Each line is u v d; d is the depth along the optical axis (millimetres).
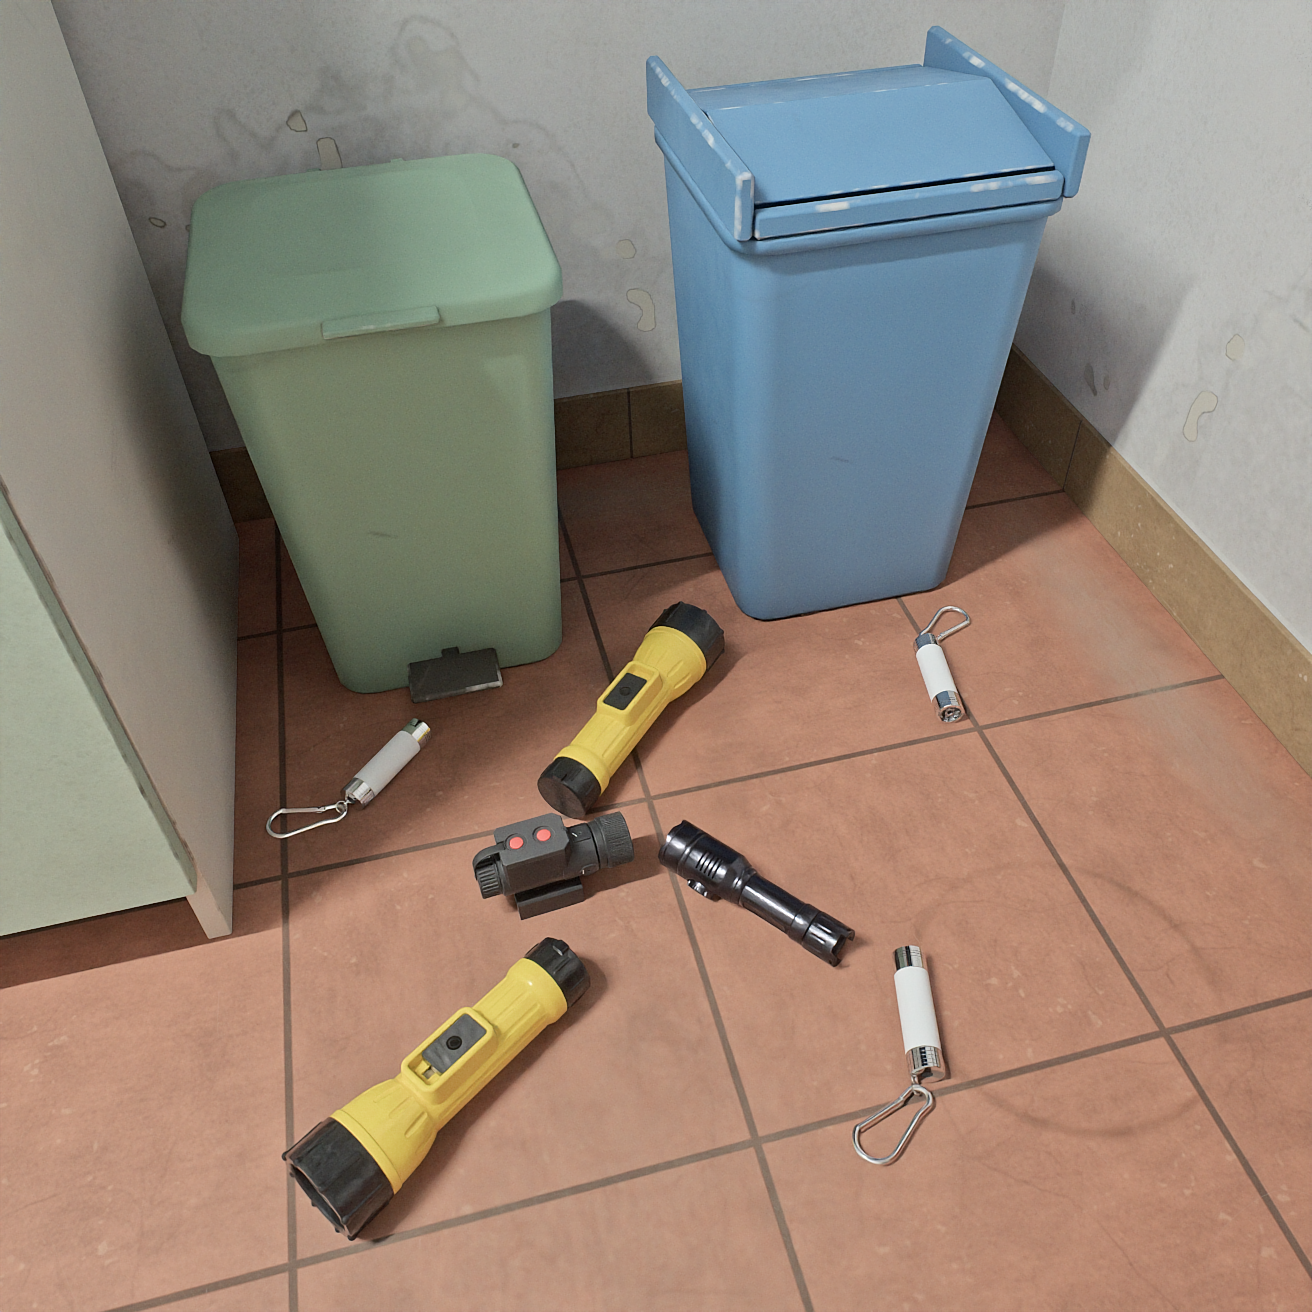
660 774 997
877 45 1102
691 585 1176
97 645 701
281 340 794
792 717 1042
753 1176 751
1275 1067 796
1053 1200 736
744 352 917
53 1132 783
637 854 937
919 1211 733
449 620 1029
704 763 1005
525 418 900
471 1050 756
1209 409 1026
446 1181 753
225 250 858
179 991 857
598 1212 737
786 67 1095
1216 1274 703
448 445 899
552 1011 803
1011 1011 830
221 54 973
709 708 1052
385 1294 705
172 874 800
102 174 946
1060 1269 707
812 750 1013
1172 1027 819
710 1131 773
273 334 790
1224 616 1047
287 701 1071
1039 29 1131
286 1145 773
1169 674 1070
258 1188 753
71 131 873
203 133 1009
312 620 1151
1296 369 916
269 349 796
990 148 877
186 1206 746
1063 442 1257
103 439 800
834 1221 730
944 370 963
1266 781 977
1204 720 1028
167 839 777
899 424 993
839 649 1104
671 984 852
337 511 916
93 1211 745
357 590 978
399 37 997
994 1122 773
